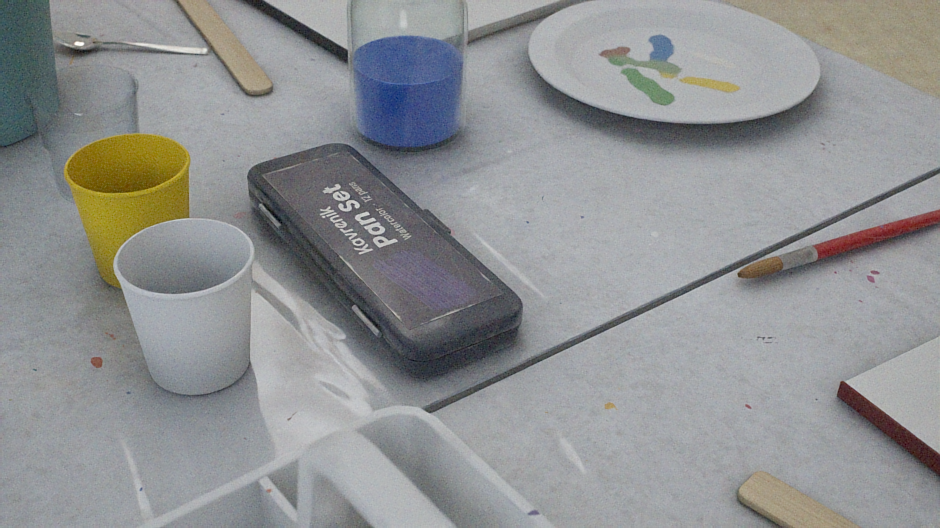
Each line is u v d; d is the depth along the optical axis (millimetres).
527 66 912
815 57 896
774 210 748
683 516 532
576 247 708
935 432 566
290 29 958
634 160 796
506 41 948
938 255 710
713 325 648
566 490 543
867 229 713
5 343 621
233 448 560
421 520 344
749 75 900
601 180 773
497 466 555
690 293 672
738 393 602
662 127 835
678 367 618
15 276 670
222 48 914
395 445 489
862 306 666
